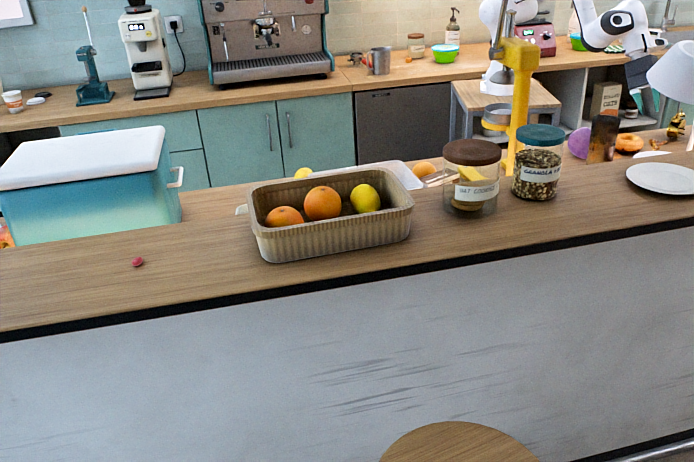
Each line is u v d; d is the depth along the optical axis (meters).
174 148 2.585
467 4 3.167
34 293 0.973
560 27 3.359
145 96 2.555
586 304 1.397
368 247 1.061
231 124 2.593
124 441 1.270
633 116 3.189
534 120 3.104
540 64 2.797
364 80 2.661
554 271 1.318
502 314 1.345
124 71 2.923
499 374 1.446
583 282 1.357
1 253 1.099
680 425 1.771
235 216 1.193
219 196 1.626
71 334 1.105
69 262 1.059
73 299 0.952
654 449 1.572
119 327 1.122
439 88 2.743
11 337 0.897
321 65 2.661
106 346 1.137
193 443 1.320
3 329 0.890
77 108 2.495
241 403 1.293
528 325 1.384
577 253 1.307
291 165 2.759
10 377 1.120
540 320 1.386
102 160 1.243
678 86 1.469
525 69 1.361
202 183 2.698
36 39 2.753
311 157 2.762
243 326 1.190
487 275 1.276
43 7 2.693
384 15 3.093
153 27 2.441
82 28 2.779
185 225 1.168
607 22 1.787
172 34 2.892
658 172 1.274
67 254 1.085
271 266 1.018
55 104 2.573
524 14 2.183
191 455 1.338
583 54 2.952
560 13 3.316
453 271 1.248
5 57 2.758
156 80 2.636
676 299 1.469
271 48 2.770
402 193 1.091
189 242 1.106
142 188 1.253
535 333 1.404
